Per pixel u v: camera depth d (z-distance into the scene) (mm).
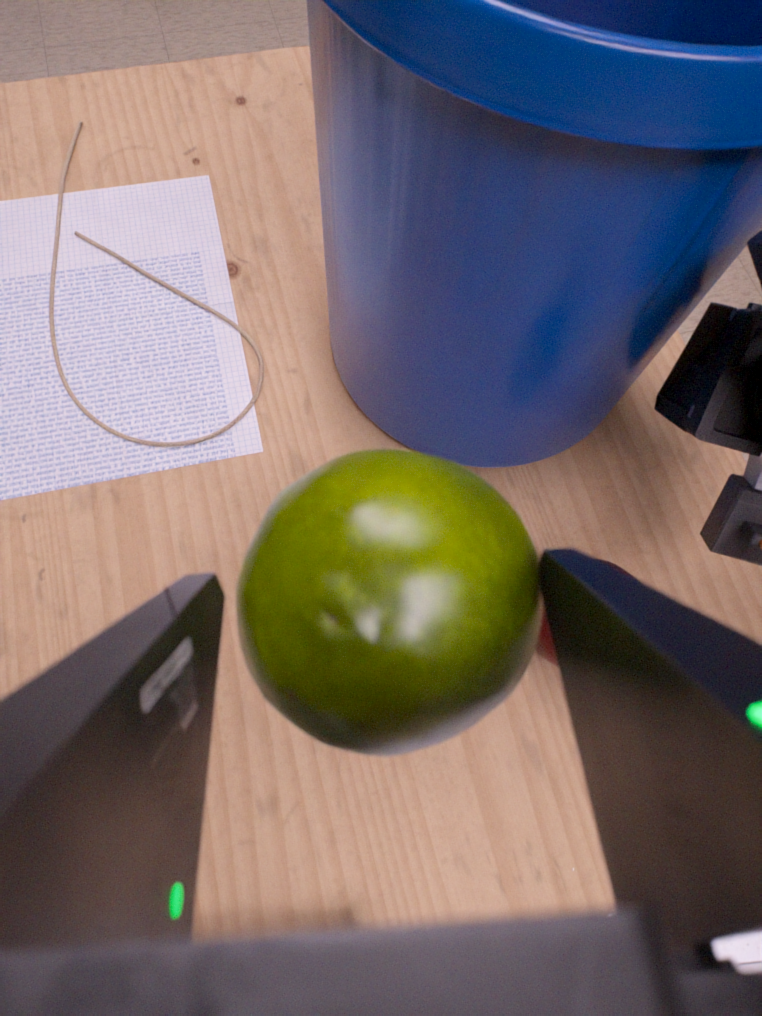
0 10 1771
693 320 1527
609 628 102
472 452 494
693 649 84
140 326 557
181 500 503
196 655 122
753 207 293
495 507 140
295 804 430
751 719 66
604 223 278
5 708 81
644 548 511
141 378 539
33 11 1778
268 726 447
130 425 523
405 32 228
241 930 403
